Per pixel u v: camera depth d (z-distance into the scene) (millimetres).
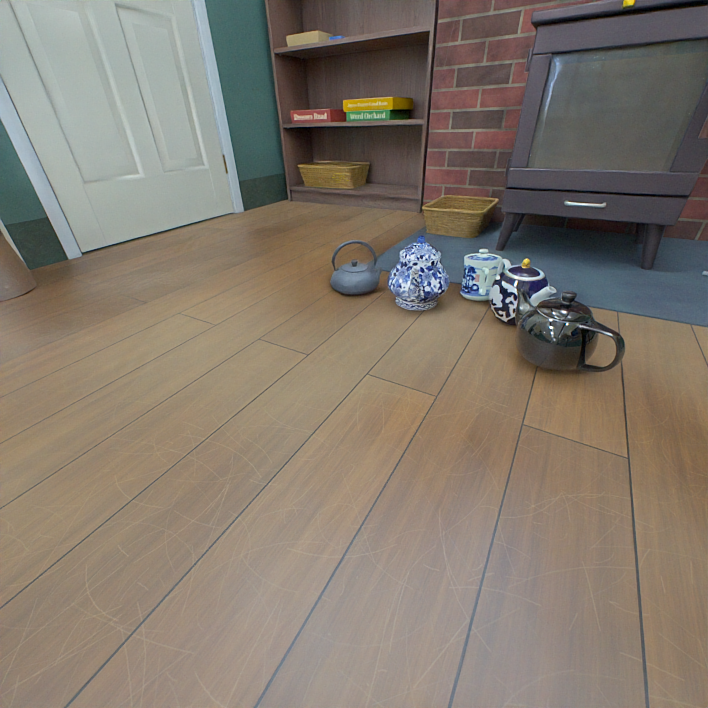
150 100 1497
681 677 314
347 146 2188
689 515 439
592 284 1027
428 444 546
